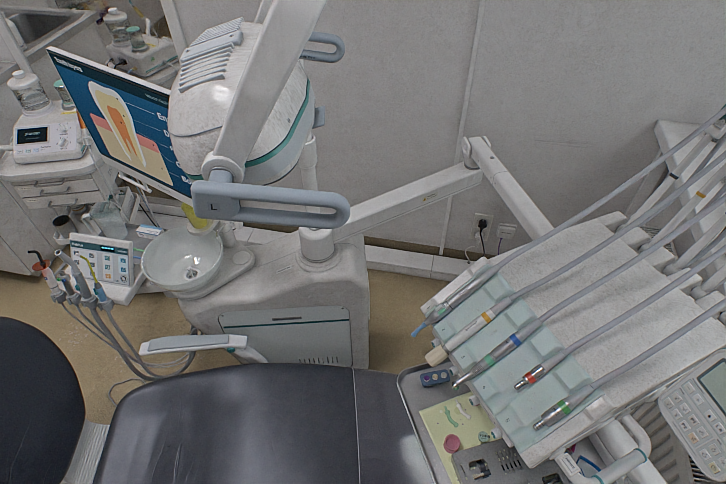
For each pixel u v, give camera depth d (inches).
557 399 29.19
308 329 63.58
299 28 14.48
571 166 71.70
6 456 44.25
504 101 66.31
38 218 89.35
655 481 31.72
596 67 60.07
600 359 30.37
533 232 46.22
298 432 53.48
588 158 70.04
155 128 37.43
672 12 53.58
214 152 17.41
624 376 29.53
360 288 57.30
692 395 27.70
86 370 78.85
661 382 29.40
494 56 61.94
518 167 73.95
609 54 58.55
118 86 36.35
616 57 58.62
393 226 89.96
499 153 72.82
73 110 69.94
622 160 69.03
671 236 31.77
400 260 91.55
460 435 37.33
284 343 65.89
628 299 33.74
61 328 84.72
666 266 38.02
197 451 53.56
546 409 29.30
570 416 28.45
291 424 54.04
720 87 58.42
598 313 32.89
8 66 78.68
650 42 56.46
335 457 52.33
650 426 49.64
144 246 62.68
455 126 71.01
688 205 36.62
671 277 35.61
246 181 19.33
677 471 43.36
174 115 18.40
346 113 73.53
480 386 31.71
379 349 80.97
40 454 47.45
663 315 32.86
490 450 35.43
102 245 56.13
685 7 52.91
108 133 42.99
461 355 33.26
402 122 72.53
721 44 54.84
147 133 38.74
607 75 60.50
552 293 34.12
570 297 31.45
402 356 79.97
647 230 63.53
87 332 84.07
